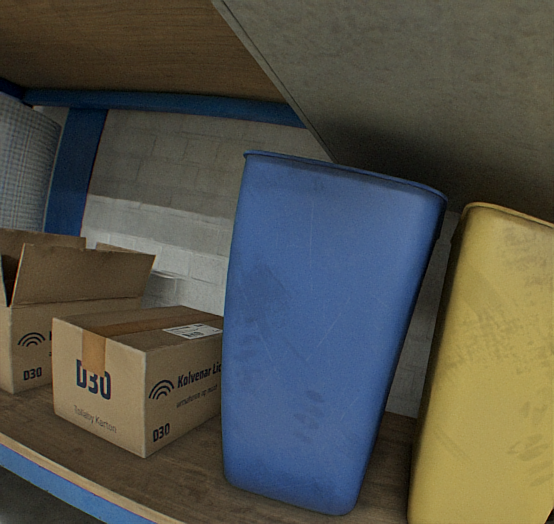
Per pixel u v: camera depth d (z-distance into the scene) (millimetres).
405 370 853
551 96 220
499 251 339
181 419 425
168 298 760
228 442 363
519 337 360
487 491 399
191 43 402
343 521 394
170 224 729
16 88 484
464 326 355
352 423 368
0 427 254
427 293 827
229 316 332
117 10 297
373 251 330
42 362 364
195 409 459
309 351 346
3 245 354
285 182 306
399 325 362
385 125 341
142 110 613
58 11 273
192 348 426
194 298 771
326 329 343
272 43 204
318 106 315
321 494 384
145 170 693
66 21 298
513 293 349
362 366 354
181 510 303
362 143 407
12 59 373
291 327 339
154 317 466
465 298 352
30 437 271
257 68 490
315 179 309
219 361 508
